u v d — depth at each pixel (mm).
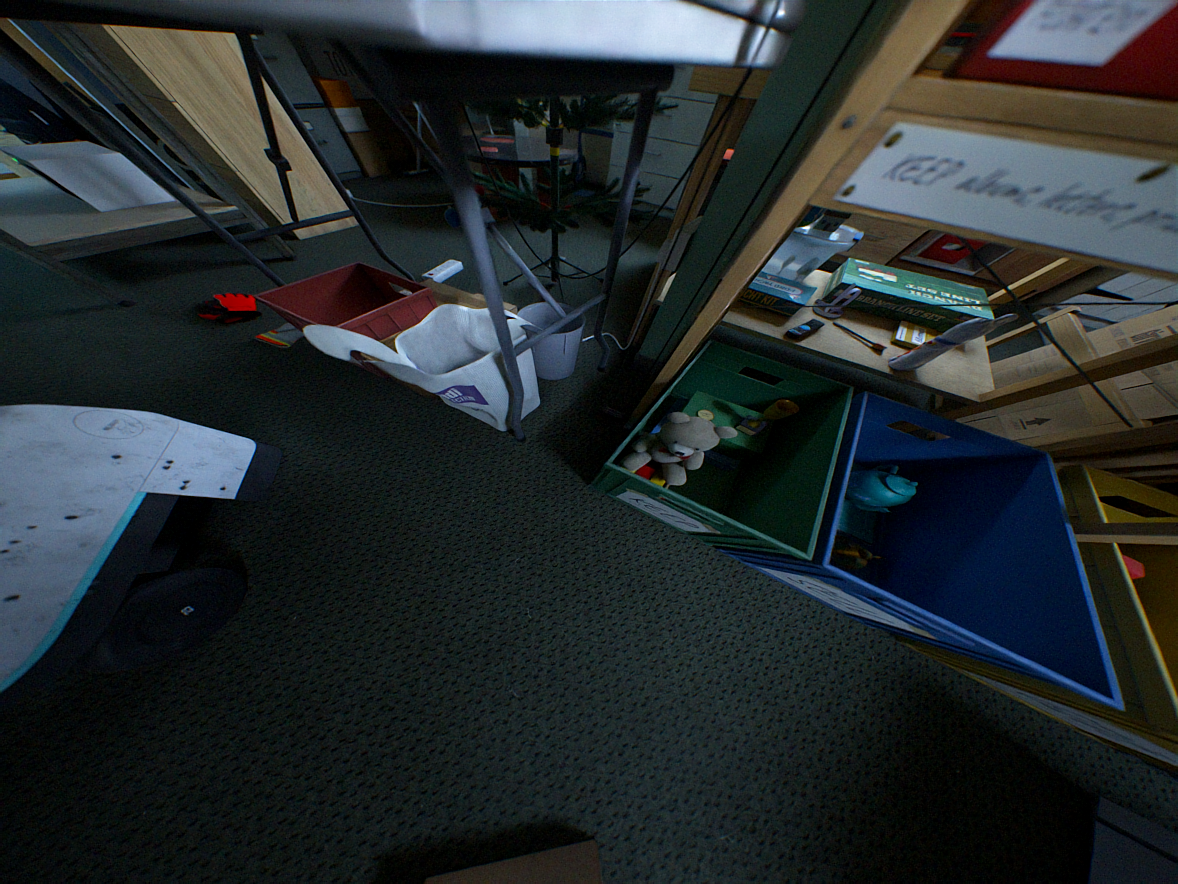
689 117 1409
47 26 886
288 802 393
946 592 493
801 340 747
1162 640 493
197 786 396
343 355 364
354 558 576
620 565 600
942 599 490
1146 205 186
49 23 661
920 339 759
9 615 296
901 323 802
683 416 464
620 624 539
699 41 195
